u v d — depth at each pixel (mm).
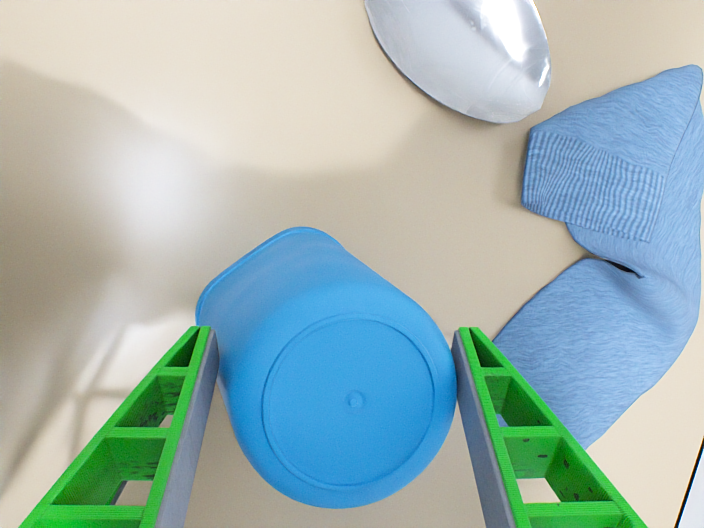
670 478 253
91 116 187
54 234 187
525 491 236
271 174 202
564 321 232
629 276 207
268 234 204
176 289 197
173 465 94
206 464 204
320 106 205
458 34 213
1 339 185
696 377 253
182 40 192
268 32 199
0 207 182
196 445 107
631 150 228
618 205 229
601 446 243
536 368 229
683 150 240
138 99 190
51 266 187
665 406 250
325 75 204
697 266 246
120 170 190
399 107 212
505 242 226
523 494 236
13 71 181
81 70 185
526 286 229
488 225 224
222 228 200
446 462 226
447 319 222
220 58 196
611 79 232
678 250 243
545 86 211
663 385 249
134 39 189
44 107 184
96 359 193
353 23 206
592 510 88
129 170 191
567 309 232
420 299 219
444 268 220
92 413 193
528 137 225
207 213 198
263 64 199
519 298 229
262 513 210
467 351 119
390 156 212
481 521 232
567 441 99
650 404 248
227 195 199
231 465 206
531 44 212
